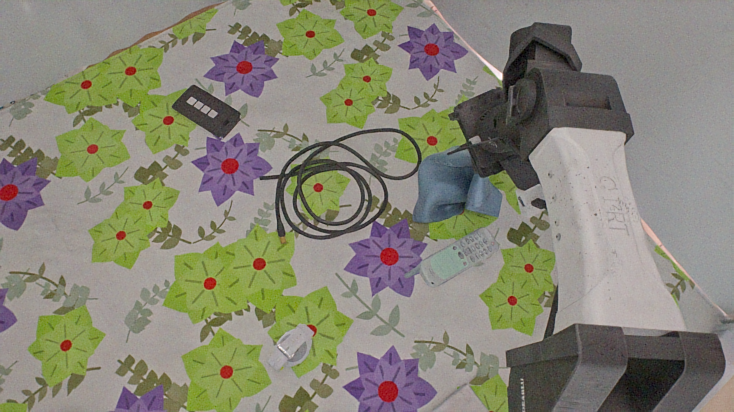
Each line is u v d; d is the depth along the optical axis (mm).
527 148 398
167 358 658
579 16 648
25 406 626
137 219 729
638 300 283
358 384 660
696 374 264
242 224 736
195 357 661
